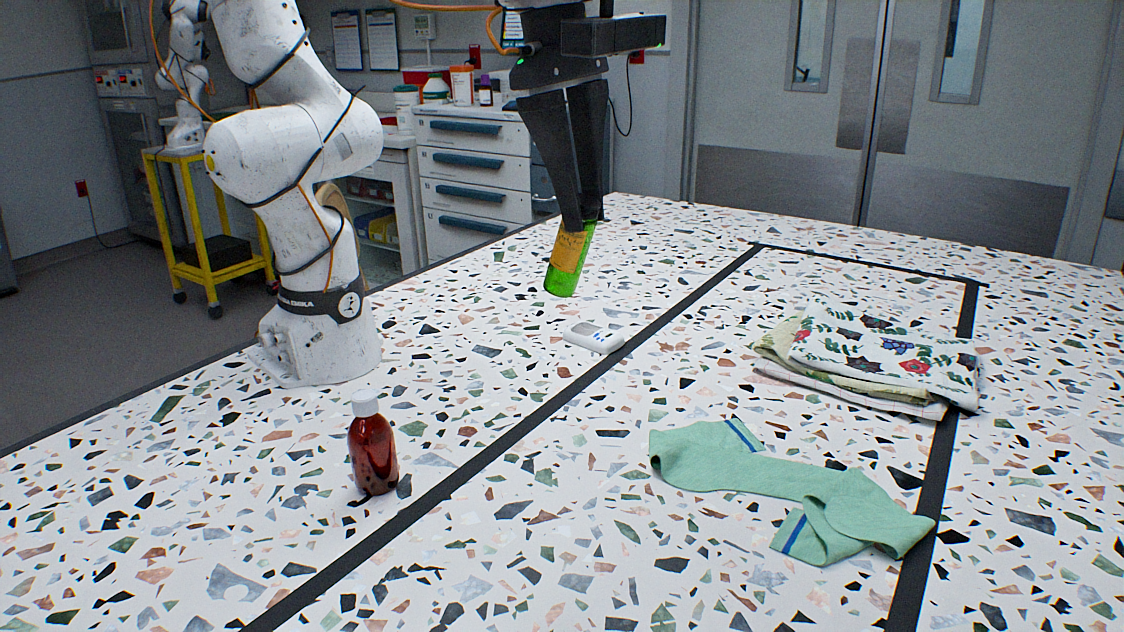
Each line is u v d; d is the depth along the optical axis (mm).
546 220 1735
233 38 816
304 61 849
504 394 929
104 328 3268
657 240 1553
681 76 2661
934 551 633
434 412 890
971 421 838
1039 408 859
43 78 3948
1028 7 1986
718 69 2643
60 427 865
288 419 880
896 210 2449
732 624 567
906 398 849
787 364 961
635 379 961
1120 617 535
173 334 3190
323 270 914
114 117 4245
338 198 2232
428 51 3340
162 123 3799
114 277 3962
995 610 560
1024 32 2018
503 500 725
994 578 595
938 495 710
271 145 807
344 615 583
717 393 921
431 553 654
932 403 855
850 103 2410
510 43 2824
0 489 733
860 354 955
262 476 768
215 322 3312
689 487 735
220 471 776
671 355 1026
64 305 3565
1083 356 987
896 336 1014
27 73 3860
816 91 2460
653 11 2642
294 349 942
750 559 637
